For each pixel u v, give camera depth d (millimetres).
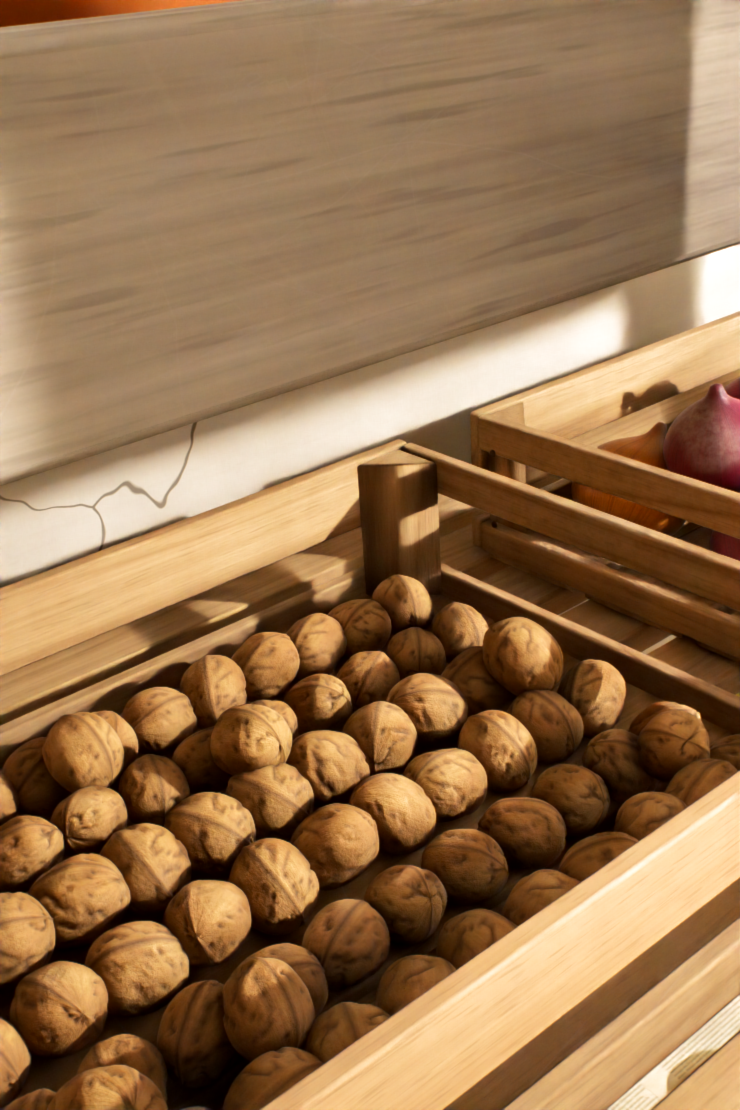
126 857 490
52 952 468
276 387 148
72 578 594
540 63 159
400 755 553
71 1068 436
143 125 127
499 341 898
